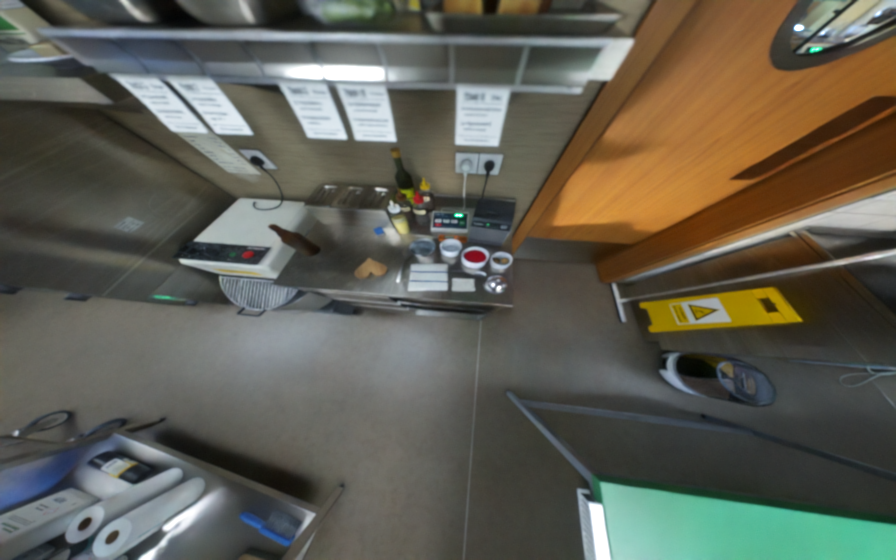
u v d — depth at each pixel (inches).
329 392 48.08
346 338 54.84
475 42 8.80
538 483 39.73
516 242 43.64
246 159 28.57
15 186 19.62
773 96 21.46
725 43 18.22
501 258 27.66
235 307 59.76
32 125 19.98
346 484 39.72
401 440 43.30
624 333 55.37
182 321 57.51
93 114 23.01
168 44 10.04
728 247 38.24
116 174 25.04
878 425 44.46
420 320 57.49
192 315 58.46
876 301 24.61
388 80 10.81
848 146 24.27
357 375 50.01
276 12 10.18
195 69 10.98
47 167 20.96
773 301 32.01
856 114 22.23
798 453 42.01
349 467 41.04
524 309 59.19
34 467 41.16
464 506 38.10
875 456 41.73
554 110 19.02
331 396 47.64
